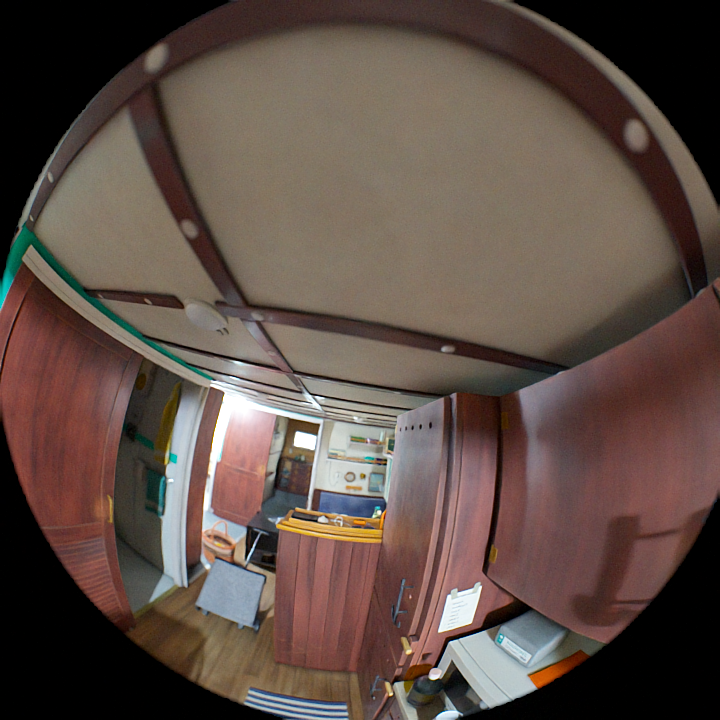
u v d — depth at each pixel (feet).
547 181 0.330
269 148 0.369
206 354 2.336
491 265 0.685
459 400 1.647
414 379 2.112
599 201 0.287
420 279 0.836
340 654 1.119
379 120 0.308
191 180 0.404
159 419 3.629
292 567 2.056
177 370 3.080
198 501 3.796
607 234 0.360
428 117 0.283
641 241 0.282
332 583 2.015
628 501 0.301
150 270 0.828
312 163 0.427
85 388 1.030
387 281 0.879
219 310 1.190
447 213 0.536
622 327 0.714
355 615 1.714
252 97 0.215
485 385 2.045
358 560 2.280
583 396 0.780
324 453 8.663
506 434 1.395
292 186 0.496
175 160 0.301
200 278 0.930
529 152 0.281
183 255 0.749
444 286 0.849
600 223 0.344
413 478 1.998
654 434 0.298
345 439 9.073
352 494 8.011
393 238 0.666
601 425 0.615
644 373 0.416
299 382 2.834
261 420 8.685
